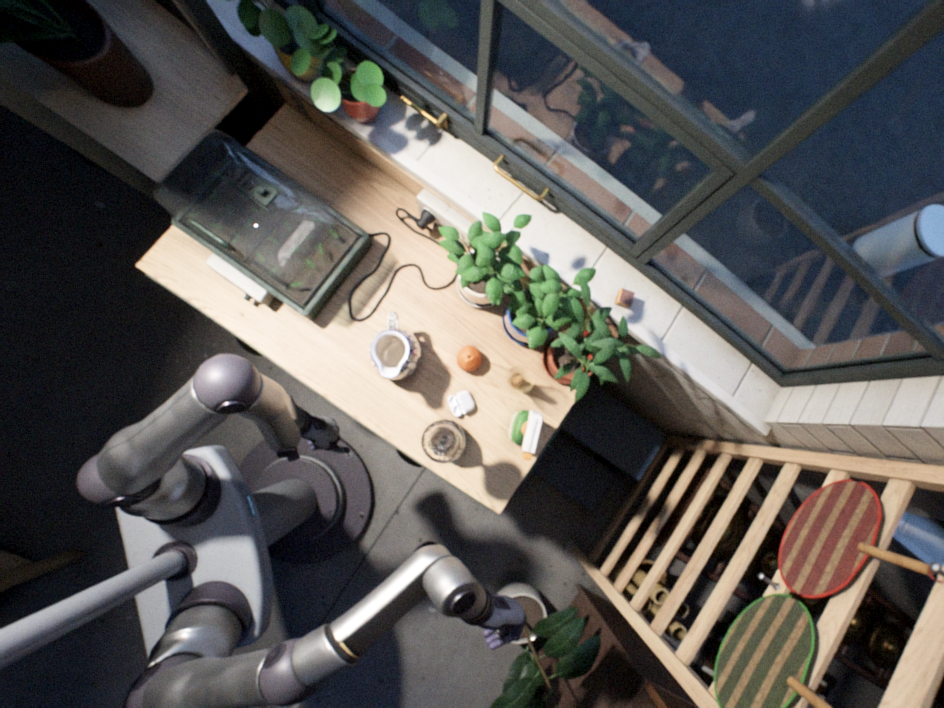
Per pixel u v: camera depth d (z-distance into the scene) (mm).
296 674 646
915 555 1212
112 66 819
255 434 1731
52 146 1623
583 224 1006
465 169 974
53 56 799
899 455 824
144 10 915
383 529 1827
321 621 1750
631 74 577
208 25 806
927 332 669
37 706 1542
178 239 957
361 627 675
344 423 1814
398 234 1071
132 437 716
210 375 654
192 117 923
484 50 690
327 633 674
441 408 1076
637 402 1708
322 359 1019
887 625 1710
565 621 1586
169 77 917
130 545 946
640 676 1253
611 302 1034
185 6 796
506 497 1100
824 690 2262
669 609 1160
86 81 824
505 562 1932
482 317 1108
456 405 1073
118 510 945
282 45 771
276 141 1014
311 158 1031
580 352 831
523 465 1113
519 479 1109
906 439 758
